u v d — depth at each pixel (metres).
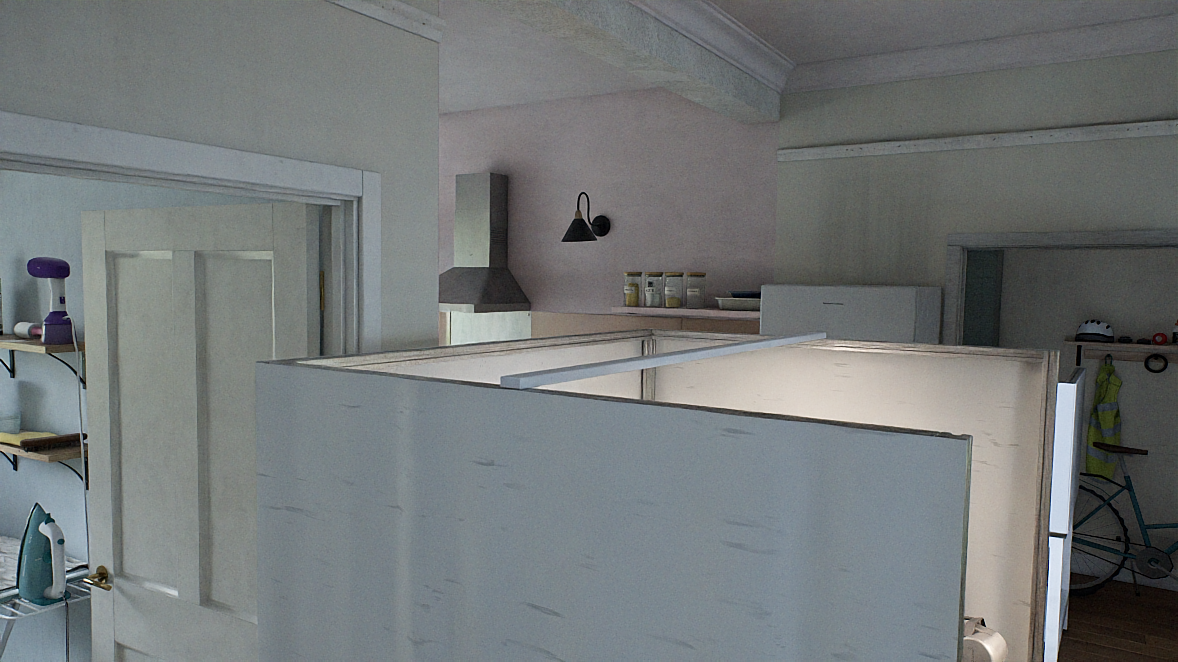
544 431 1.074
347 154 1.814
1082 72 3.270
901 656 0.843
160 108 1.457
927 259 3.605
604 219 4.437
